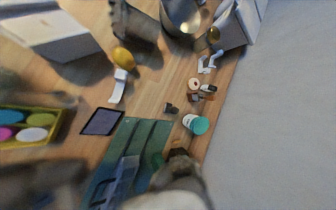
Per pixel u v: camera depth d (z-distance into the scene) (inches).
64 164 2.47
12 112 4.91
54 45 4.59
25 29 4.03
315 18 8.95
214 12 14.14
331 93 6.56
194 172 4.55
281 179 6.79
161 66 10.19
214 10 14.09
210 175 10.90
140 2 8.24
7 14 3.75
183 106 12.88
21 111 5.15
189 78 12.87
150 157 10.52
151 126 10.10
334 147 5.70
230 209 8.34
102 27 6.99
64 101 6.35
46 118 5.60
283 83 8.91
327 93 6.69
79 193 7.45
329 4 8.54
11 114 4.90
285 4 11.96
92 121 7.04
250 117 9.99
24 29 4.01
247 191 7.94
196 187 3.60
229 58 15.31
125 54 6.53
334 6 8.22
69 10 5.97
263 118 9.06
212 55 14.60
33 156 5.88
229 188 9.00
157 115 10.68
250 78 11.73
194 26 10.15
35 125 5.41
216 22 11.75
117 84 7.70
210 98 9.81
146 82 9.46
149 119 9.89
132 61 7.14
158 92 10.38
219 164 10.59
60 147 6.51
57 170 2.31
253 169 8.19
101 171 7.90
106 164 8.05
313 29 8.74
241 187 8.34
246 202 7.73
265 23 13.22
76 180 7.24
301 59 8.57
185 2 9.05
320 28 8.38
